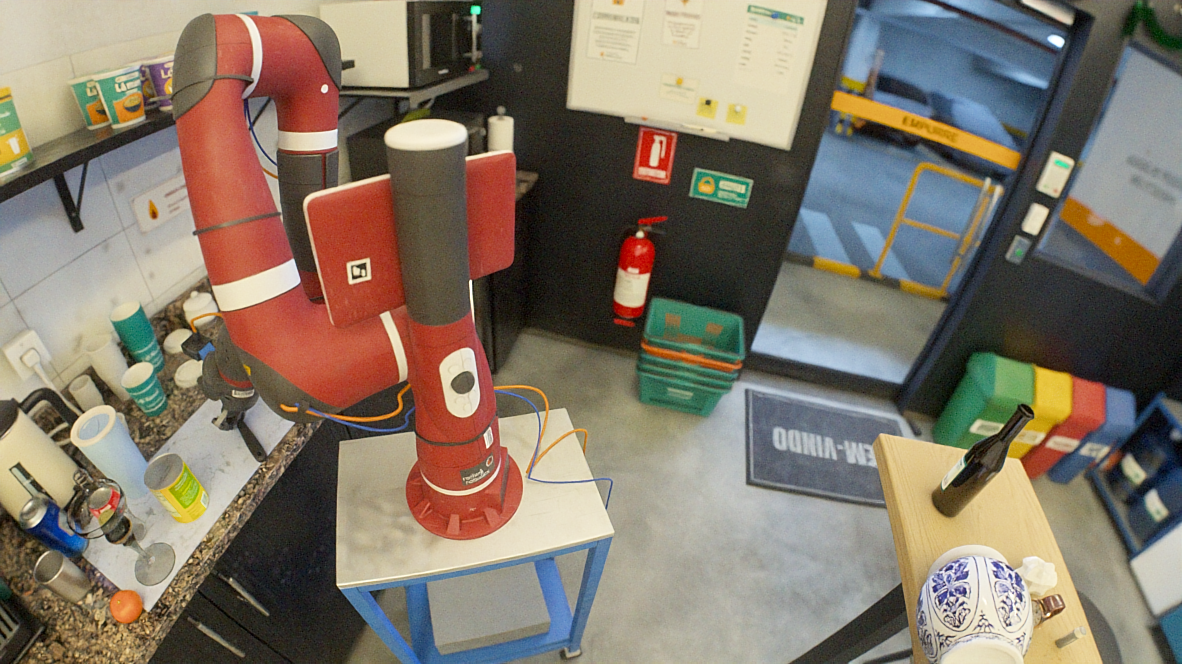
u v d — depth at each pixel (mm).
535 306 2432
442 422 625
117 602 456
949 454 715
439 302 518
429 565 677
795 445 2061
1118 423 1564
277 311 480
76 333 720
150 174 837
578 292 2320
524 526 755
